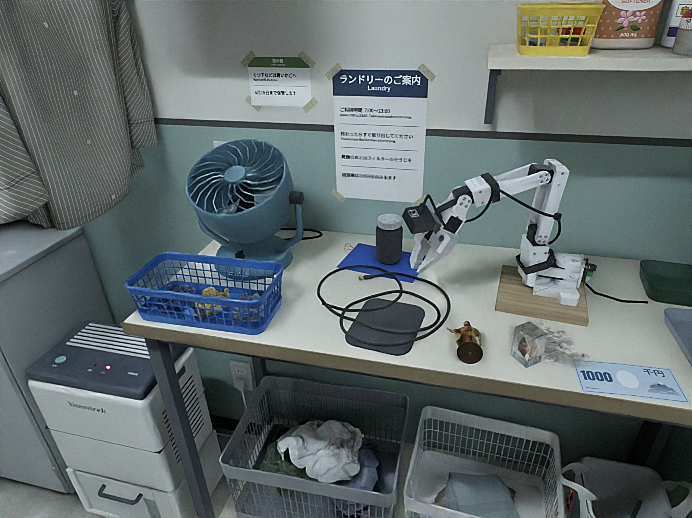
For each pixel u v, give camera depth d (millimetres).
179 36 1089
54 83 887
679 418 694
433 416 1375
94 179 996
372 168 1124
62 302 1389
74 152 944
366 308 907
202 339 866
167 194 1311
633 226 1041
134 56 1101
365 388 1388
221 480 1570
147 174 1296
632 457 1295
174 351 1226
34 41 836
